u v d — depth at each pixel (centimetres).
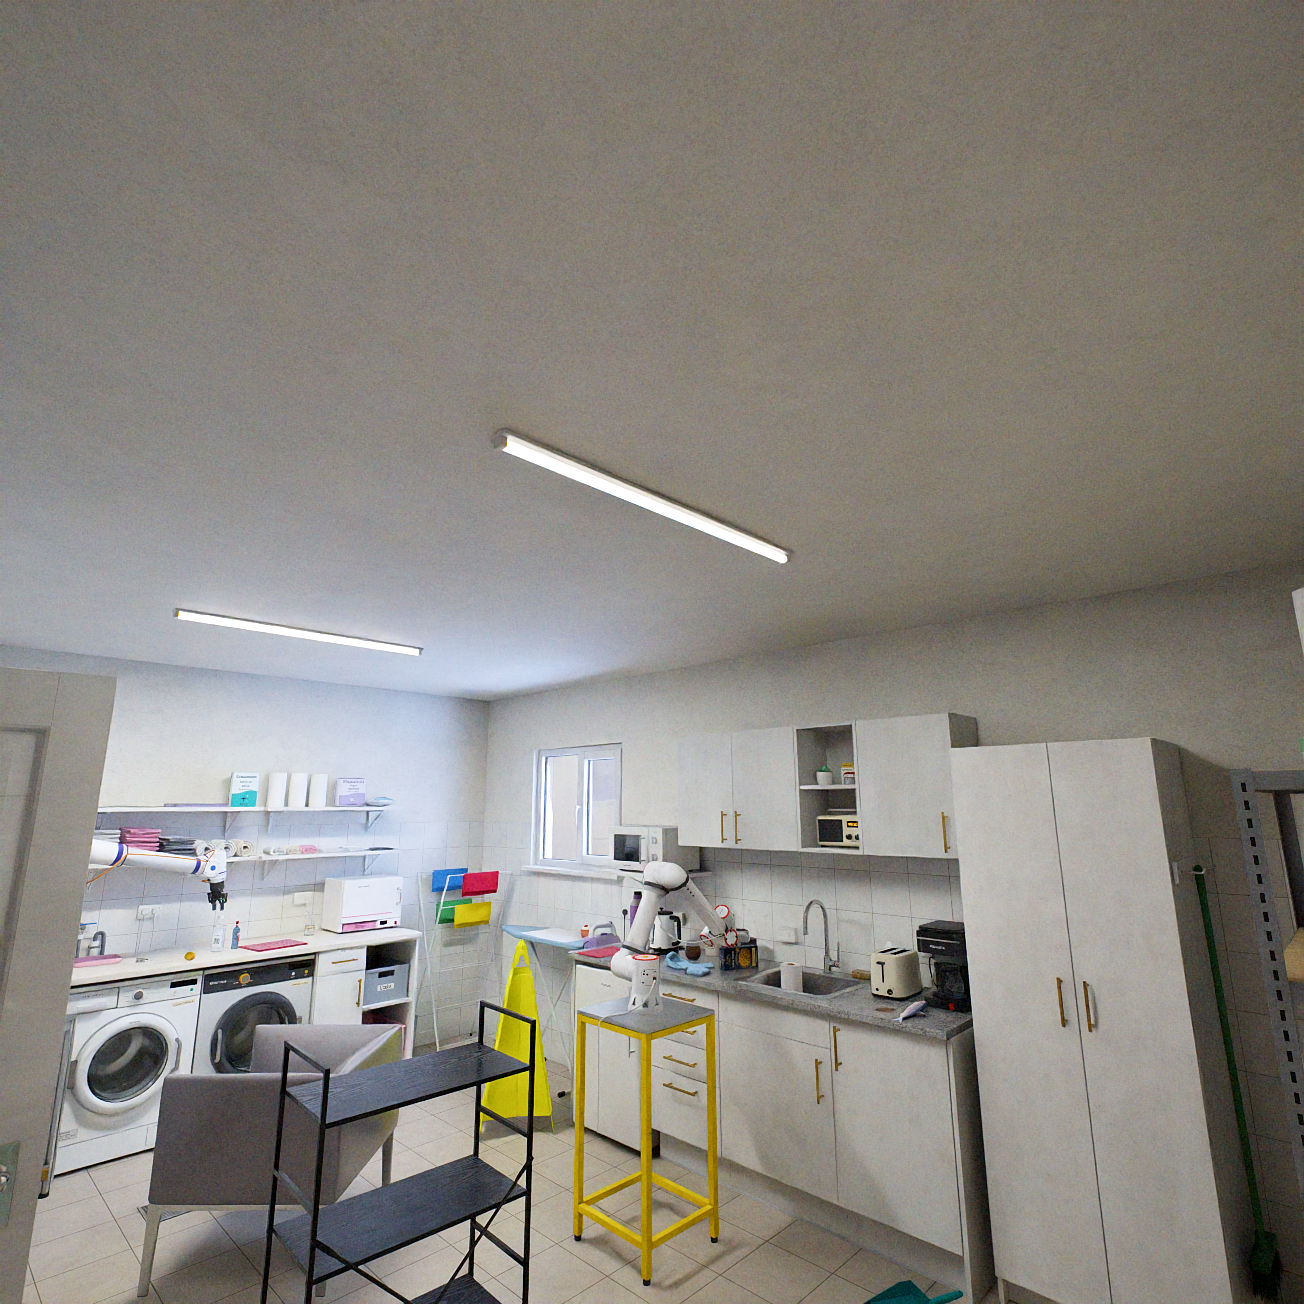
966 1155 268.6
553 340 140.8
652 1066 370.5
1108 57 87.6
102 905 418.8
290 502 215.6
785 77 90.0
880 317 134.4
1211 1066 242.3
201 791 462.7
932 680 358.7
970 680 345.9
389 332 138.3
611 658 446.2
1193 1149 227.3
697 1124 346.4
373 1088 193.4
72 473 196.4
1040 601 323.3
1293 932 255.1
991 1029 272.0
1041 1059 259.4
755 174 103.8
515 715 597.0
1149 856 246.4
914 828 322.3
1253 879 155.1
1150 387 157.2
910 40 85.6
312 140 98.3
